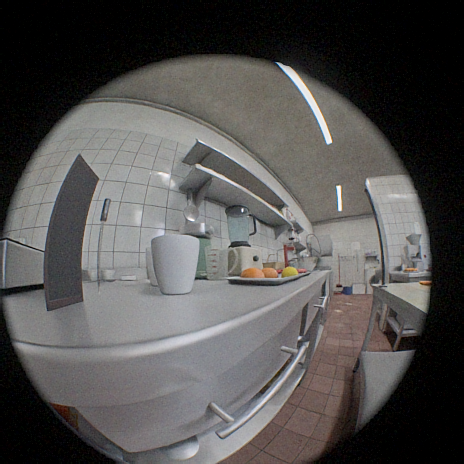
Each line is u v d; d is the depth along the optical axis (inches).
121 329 2.07
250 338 3.31
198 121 32.97
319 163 50.94
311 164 55.19
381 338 18.94
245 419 2.42
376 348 16.91
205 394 3.36
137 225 24.23
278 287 8.00
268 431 10.84
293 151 49.26
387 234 22.43
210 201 37.11
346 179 52.42
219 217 39.11
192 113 29.62
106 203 4.32
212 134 39.13
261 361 5.64
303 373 21.72
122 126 15.74
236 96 19.36
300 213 114.89
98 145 13.39
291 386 18.71
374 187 21.97
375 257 81.21
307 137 33.97
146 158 23.52
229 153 45.22
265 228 57.10
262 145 50.76
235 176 39.11
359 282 105.65
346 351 27.65
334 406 9.37
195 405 3.04
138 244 24.54
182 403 2.76
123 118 14.47
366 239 93.03
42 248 9.31
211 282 14.49
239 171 36.14
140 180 23.57
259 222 53.97
